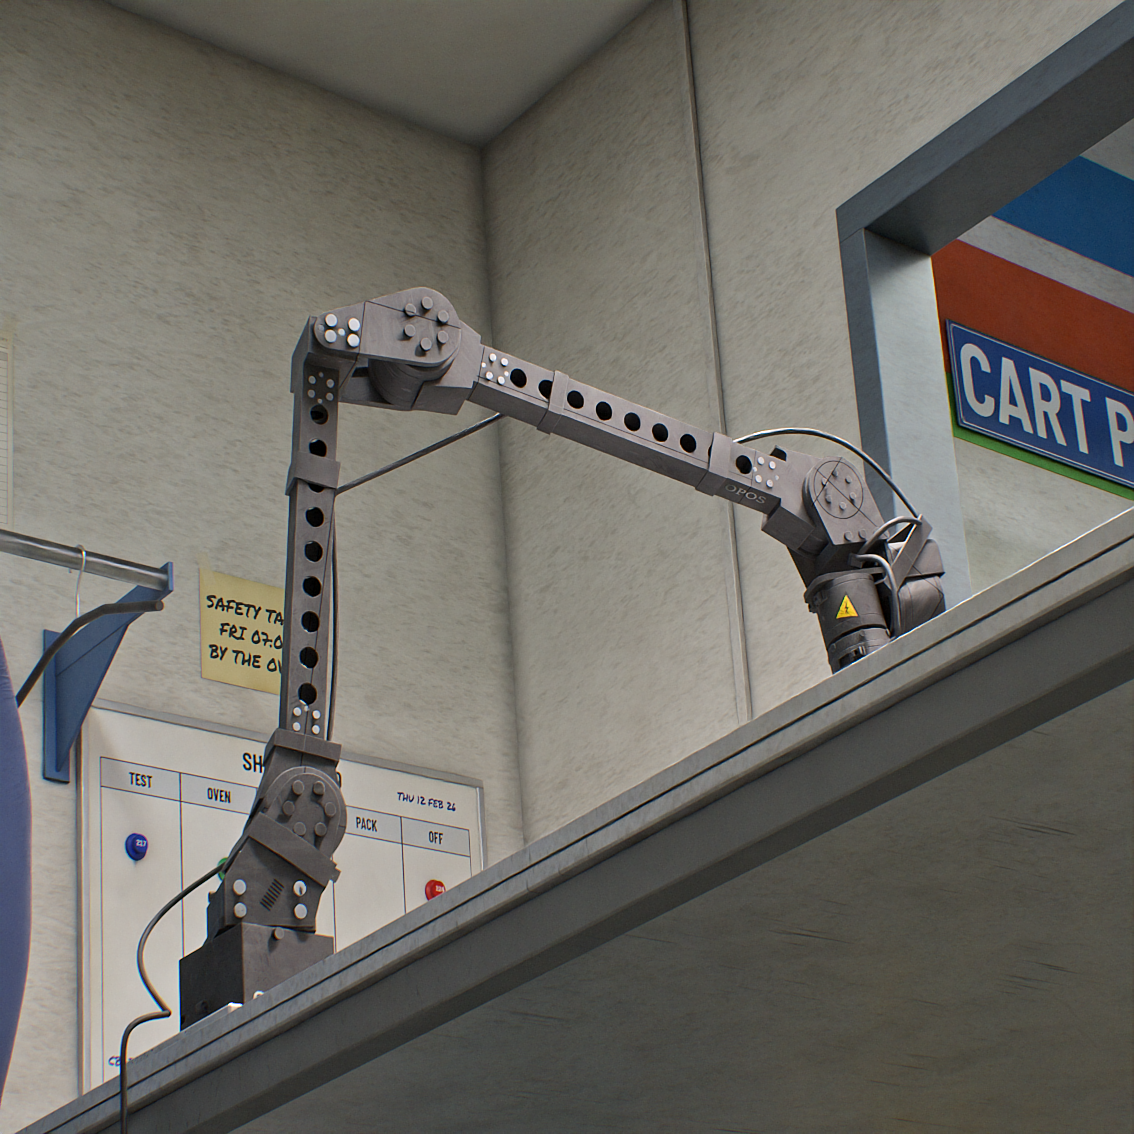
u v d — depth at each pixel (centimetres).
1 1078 302.6
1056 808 171.0
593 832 173.3
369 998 189.5
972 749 150.7
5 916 308.8
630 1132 232.7
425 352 235.3
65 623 395.5
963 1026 213.1
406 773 426.4
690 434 244.1
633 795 168.5
